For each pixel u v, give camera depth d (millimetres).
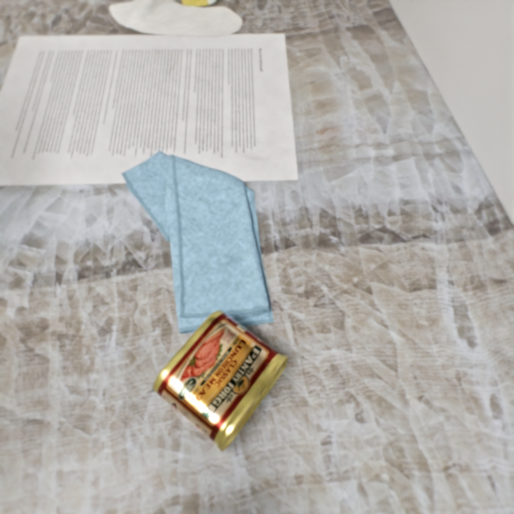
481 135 569
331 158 585
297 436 420
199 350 402
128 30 706
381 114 624
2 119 609
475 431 425
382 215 542
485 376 450
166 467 406
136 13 695
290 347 462
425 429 425
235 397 382
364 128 611
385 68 671
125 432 420
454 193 560
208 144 593
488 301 490
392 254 516
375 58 682
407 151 592
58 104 625
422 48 672
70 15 722
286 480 402
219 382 388
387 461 411
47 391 437
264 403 434
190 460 409
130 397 435
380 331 471
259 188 559
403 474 406
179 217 522
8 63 665
